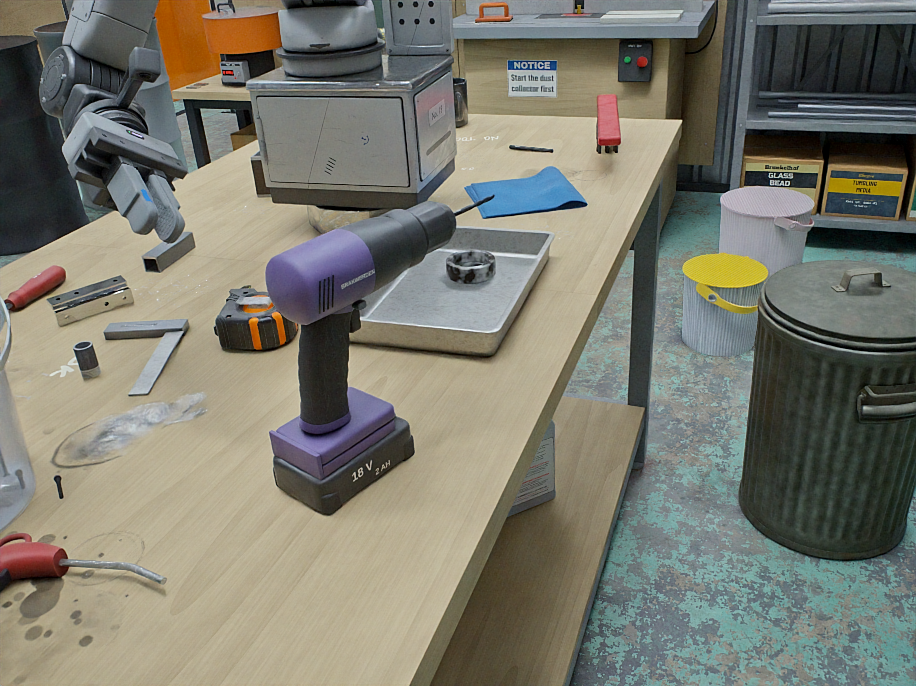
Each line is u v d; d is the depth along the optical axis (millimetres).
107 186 767
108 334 1036
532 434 818
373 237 693
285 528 710
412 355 961
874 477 1751
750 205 2910
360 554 677
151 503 750
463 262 1163
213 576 664
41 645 612
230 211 1446
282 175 1267
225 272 1209
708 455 2226
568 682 1434
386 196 1242
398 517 714
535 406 853
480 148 1703
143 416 878
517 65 3243
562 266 1159
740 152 3263
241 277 1189
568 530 1708
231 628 616
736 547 1918
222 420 864
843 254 3317
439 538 688
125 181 751
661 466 2196
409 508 724
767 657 1646
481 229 1195
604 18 3060
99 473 794
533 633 1479
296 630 610
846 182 3227
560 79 3213
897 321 1622
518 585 1583
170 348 998
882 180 3176
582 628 1516
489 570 1622
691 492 2097
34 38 3814
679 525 1993
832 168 3223
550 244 1137
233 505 741
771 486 1885
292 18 1193
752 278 2586
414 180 1213
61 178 3889
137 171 768
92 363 950
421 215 746
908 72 3421
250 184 1577
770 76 3594
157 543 702
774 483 1873
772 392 1795
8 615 640
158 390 925
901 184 3158
